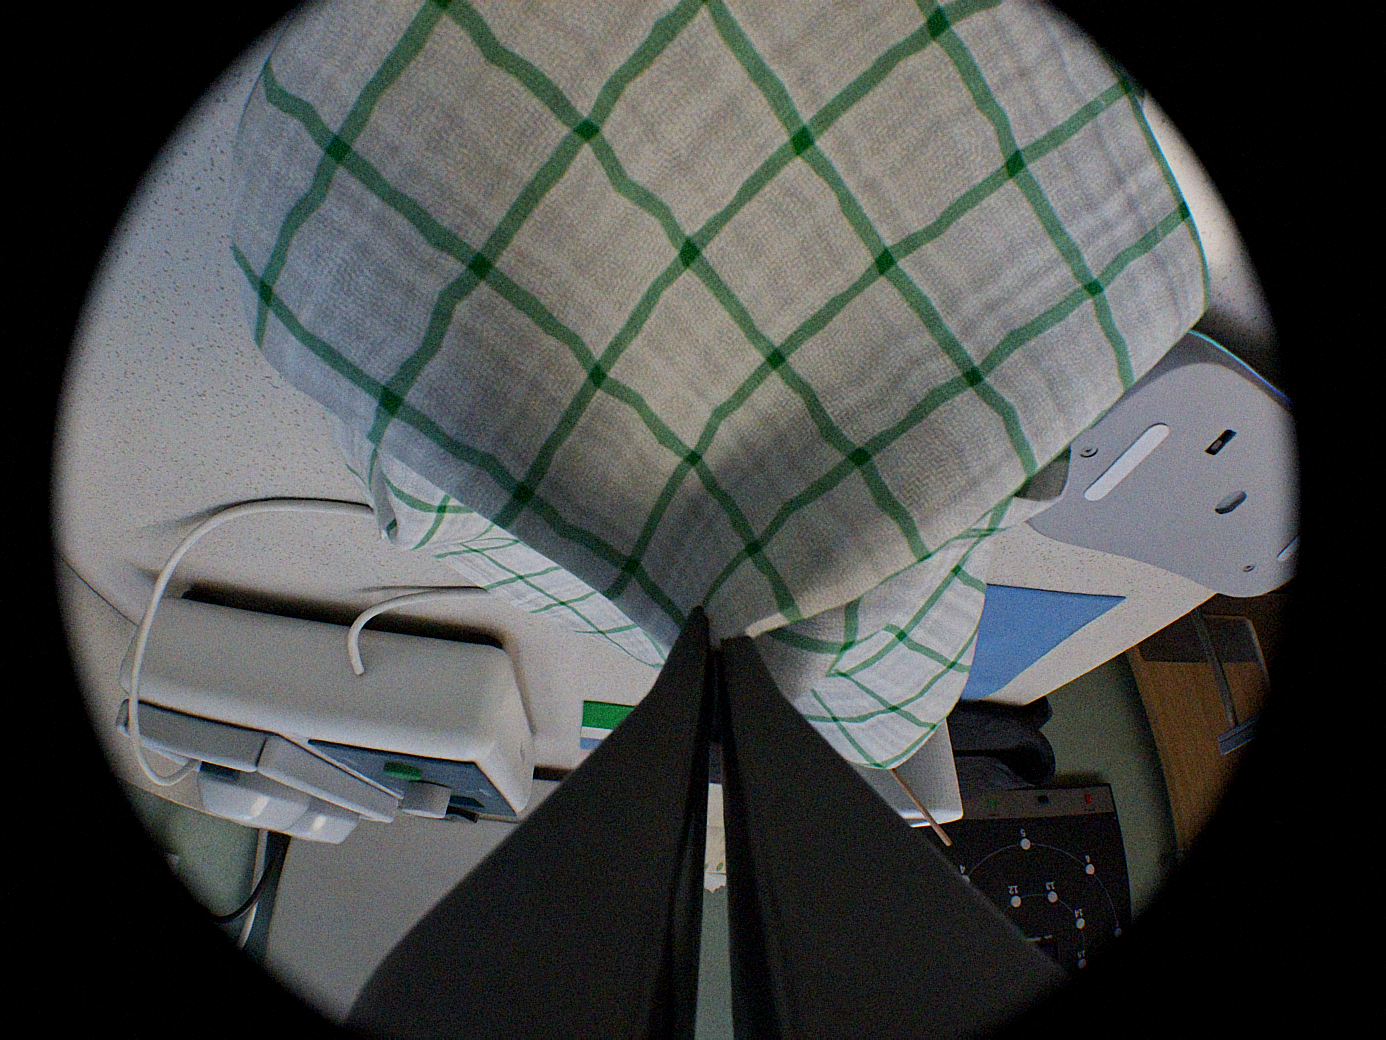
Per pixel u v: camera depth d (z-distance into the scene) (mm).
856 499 86
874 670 144
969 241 76
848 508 86
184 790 348
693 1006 63
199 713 214
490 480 80
